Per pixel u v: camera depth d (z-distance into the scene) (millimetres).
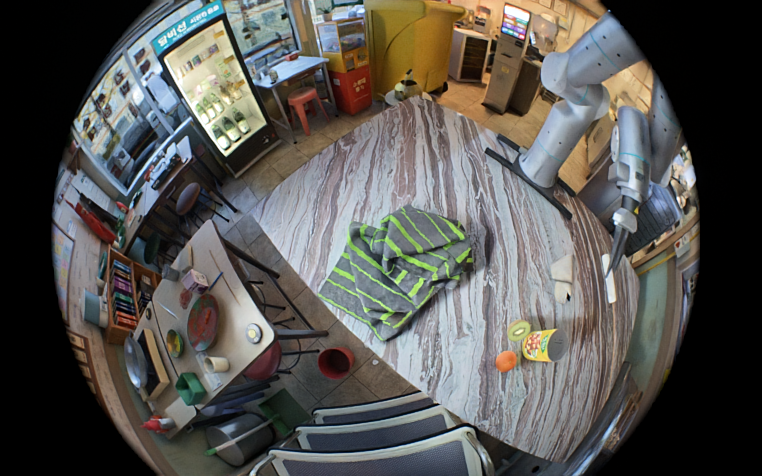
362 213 561
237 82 1108
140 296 742
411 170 615
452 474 310
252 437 645
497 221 526
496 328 411
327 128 1979
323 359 1005
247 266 1390
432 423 601
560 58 198
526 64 1281
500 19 1698
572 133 338
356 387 1023
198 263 633
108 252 513
